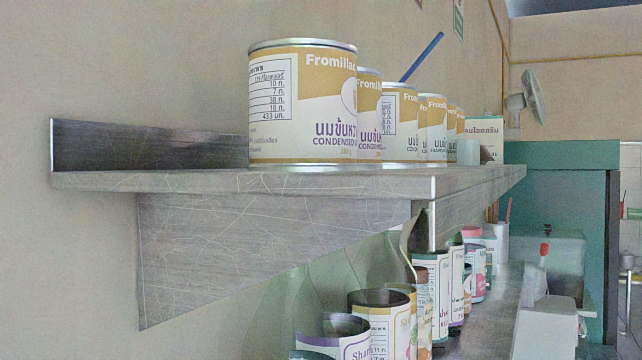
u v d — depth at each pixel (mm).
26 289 316
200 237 373
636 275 4045
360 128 393
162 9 428
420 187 227
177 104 447
